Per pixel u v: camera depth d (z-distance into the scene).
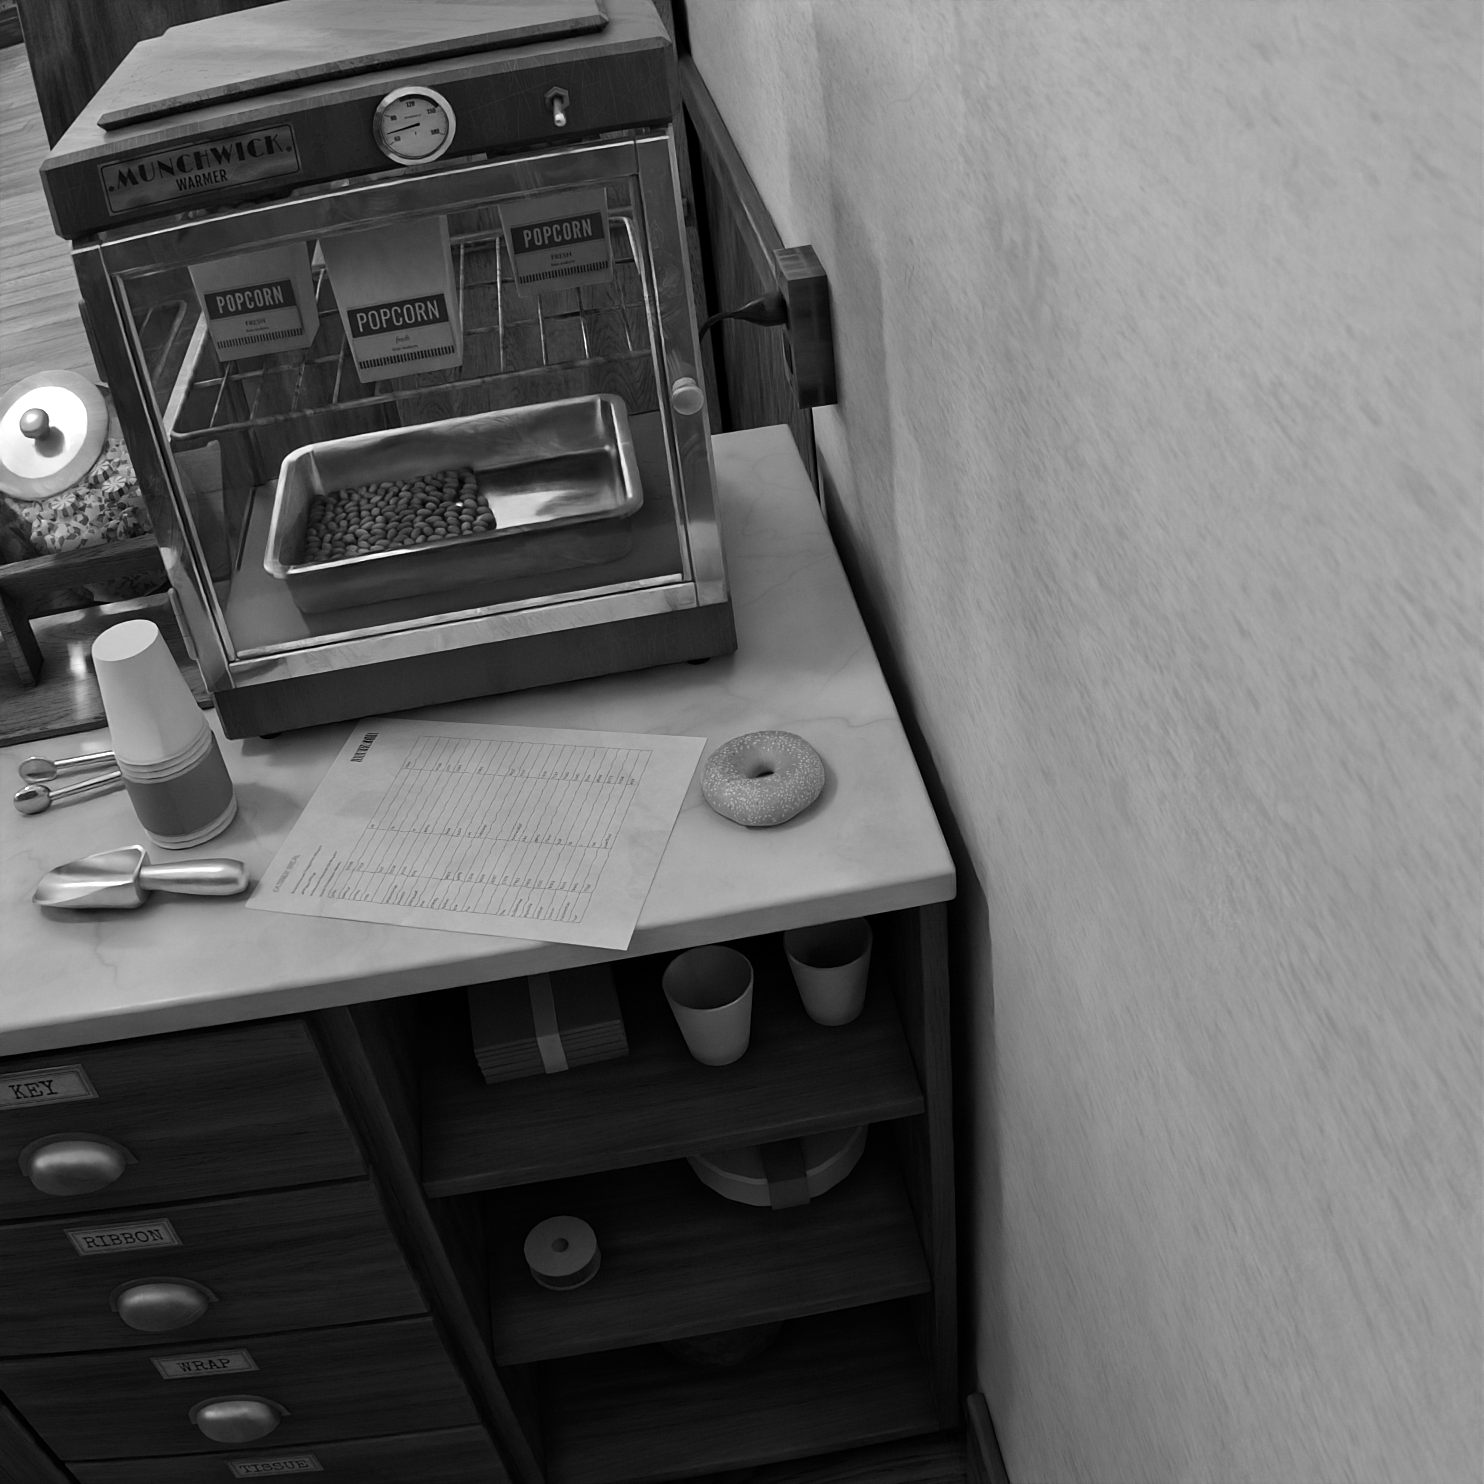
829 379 1.380
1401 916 0.454
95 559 1.274
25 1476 1.408
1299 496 0.479
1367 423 0.423
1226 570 0.552
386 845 1.150
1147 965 0.734
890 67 0.930
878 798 1.143
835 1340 1.677
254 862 1.149
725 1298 1.448
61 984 1.064
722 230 2.113
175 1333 1.284
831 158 1.196
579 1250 1.472
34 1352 1.281
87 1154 1.121
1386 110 0.372
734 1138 1.279
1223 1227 0.672
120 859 1.134
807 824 1.128
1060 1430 1.134
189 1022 1.056
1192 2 0.475
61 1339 1.273
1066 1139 0.969
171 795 1.133
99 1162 1.123
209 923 1.101
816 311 1.341
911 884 1.081
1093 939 0.828
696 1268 1.477
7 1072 1.077
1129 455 0.636
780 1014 1.370
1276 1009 0.572
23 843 1.189
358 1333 1.314
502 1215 1.542
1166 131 0.524
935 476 1.031
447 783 1.199
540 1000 1.345
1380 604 0.436
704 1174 1.532
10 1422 1.346
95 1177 1.121
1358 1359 0.527
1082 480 0.708
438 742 1.239
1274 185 0.449
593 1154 1.269
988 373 0.842
